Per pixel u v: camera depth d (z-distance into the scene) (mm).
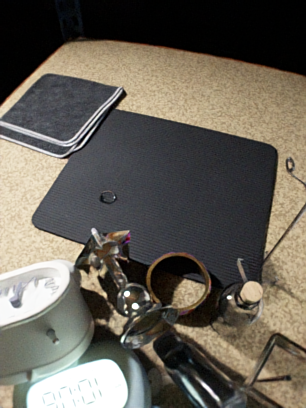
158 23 2392
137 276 327
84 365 237
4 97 2129
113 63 561
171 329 295
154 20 1779
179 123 455
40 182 401
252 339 286
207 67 548
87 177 400
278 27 1543
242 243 342
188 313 294
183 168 405
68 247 347
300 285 315
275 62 2089
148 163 411
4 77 2287
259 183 390
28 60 2417
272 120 463
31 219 366
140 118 463
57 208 374
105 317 302
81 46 605
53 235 356
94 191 387
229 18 2161
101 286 321
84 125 448
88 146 432
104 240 294
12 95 516
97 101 482
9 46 2592
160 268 328
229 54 1917
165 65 553
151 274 316
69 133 442
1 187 398
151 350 284
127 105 486
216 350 282
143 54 577
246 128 452
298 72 1527
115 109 477
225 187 387
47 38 2173
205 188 386
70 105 479
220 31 1926
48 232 358
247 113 472
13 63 2405
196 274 323
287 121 461
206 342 287
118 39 2556
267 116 468
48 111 473
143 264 333
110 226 358
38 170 413
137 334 261
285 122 460
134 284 265
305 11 1340
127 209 371
